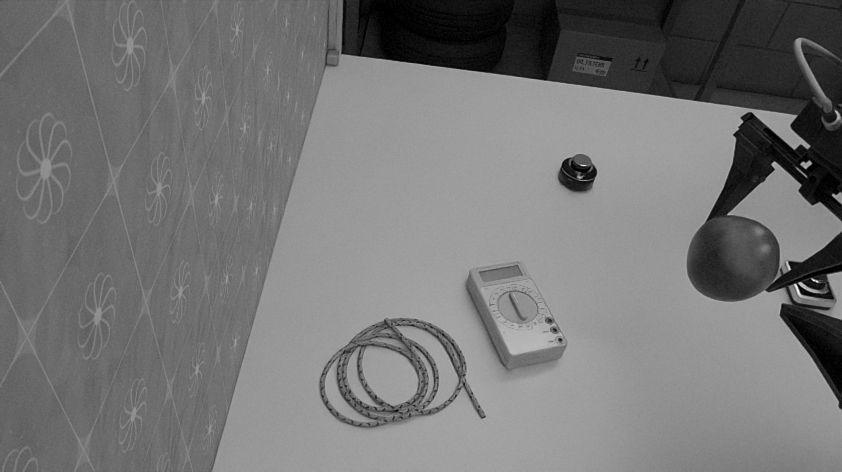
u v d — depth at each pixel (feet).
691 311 2.671
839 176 1.723
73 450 1.039
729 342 2.583
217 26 1.542
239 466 2.030
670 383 2.420
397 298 2.549
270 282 2.533
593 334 2.536
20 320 0.842
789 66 9.127
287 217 2.777
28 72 0.793
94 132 0.988
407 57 7.524
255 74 1.984
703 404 2.373
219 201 1.750
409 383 2.299
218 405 2.010
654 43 7.421
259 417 2.149
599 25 7.544
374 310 2.498
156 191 1.278
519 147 3.282
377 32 8.300
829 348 1.498
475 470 2.108
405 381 2.303
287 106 2.586
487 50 7.518
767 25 8.730
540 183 3.111
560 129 3.425
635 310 2.642
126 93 1.085
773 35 8.823
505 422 2.237
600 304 2.643
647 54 7.519
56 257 0.917
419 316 2.502
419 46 7.388
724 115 3.699
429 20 7.111
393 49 7.626
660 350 2.519
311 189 2.909
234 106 1.786
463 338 2.456
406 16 7.233
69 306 0.973
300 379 2.262
